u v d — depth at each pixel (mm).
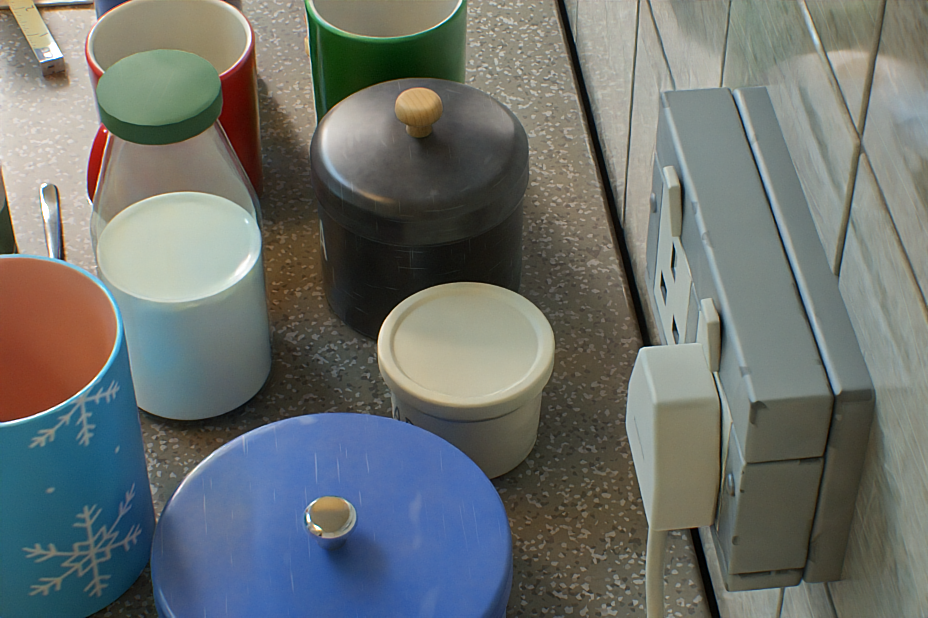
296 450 822
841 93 600
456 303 898
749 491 606
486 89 1095
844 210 602
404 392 860
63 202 1026
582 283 987
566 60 1115
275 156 1054
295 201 1028
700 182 650
